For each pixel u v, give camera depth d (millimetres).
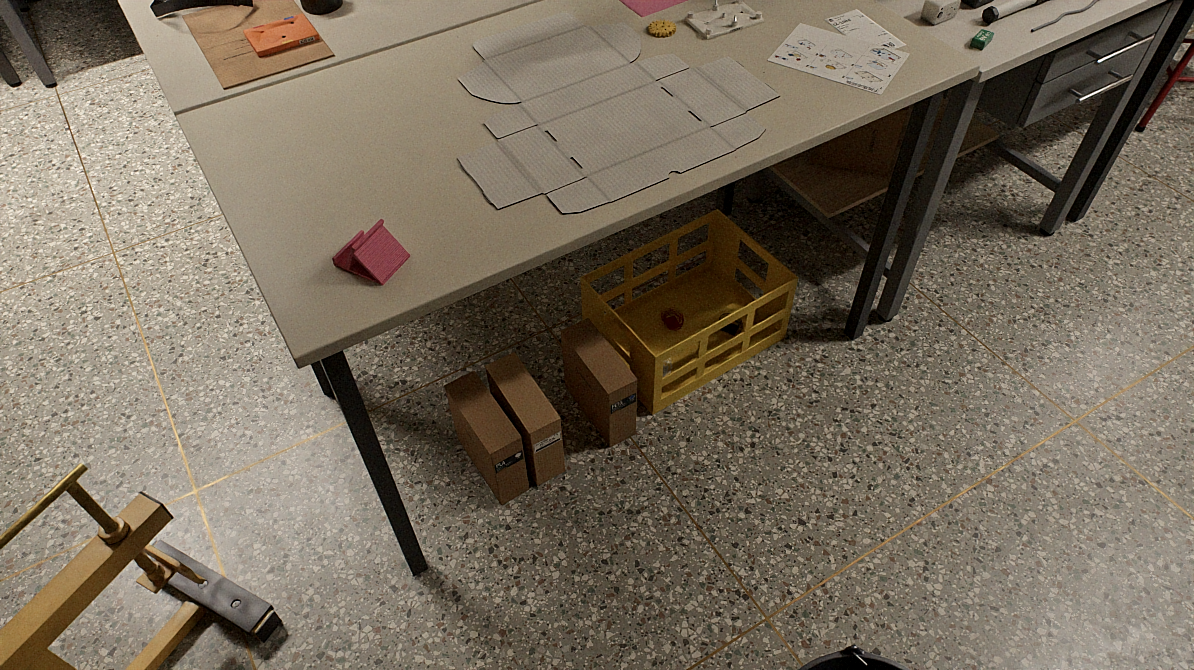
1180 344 2135
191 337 2210
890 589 1736
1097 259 2331
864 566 1769
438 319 2235
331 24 1705
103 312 2273
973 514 1842
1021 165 2376
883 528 1824
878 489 1885
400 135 1467
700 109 1495
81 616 1735
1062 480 1892
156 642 1660
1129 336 2154
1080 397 2036
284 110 1519
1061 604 1712
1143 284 2268
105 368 2149
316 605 1737
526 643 1678
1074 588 1733
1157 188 2513
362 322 1189
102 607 1746
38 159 2700
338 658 1667
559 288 2300
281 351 2174
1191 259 2324
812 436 1977
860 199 2255
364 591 1754
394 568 1785
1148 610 1702
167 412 2057
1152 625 1683
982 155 2630
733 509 1859
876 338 2165
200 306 2281
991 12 1674
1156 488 1876
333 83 1572
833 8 1709
